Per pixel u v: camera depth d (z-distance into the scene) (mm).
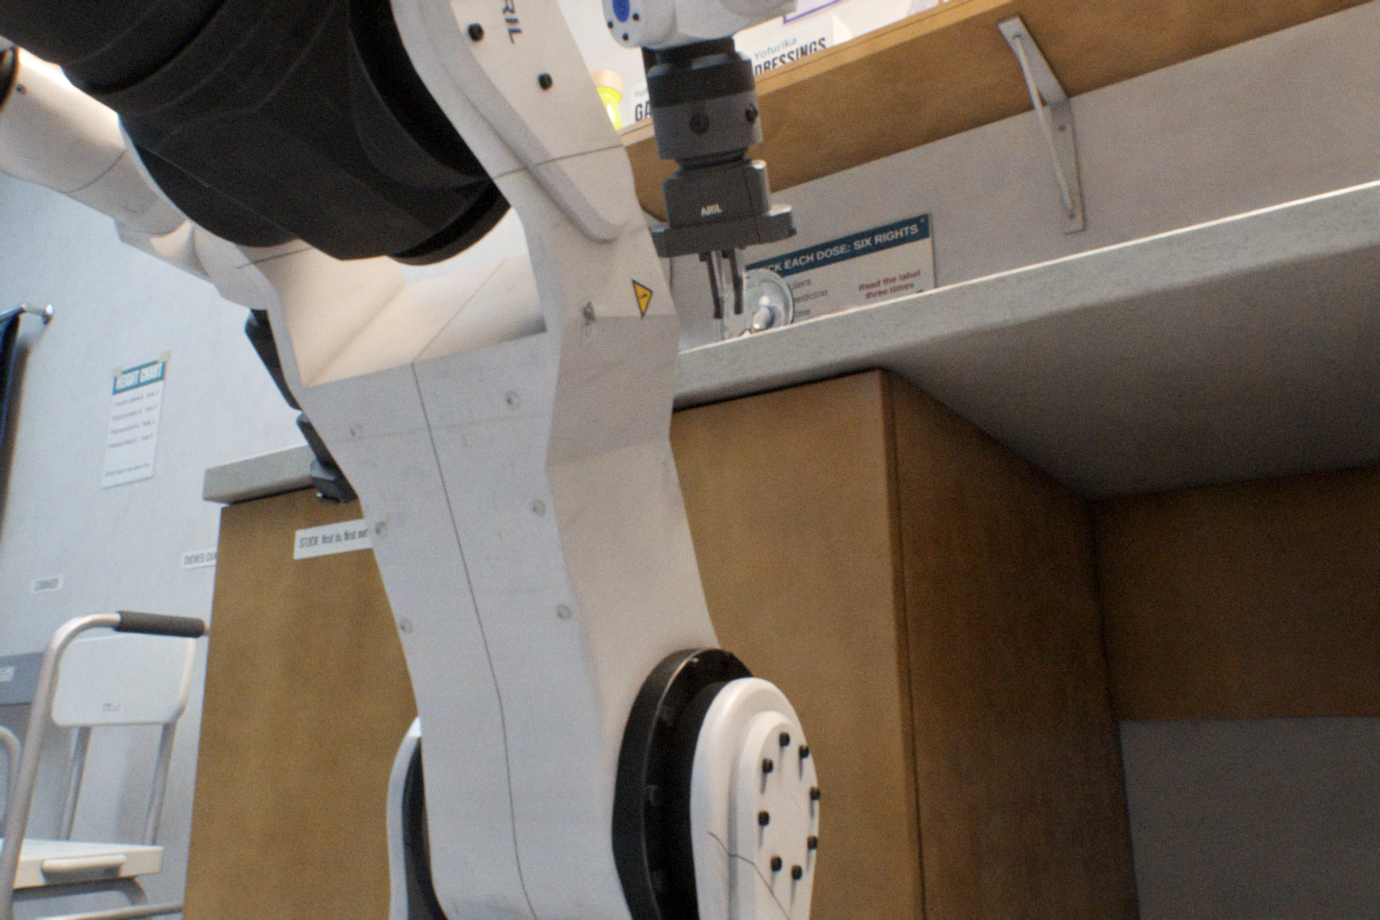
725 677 535
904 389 841
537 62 424
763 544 837
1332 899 1089
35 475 2754
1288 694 1120
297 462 1146
